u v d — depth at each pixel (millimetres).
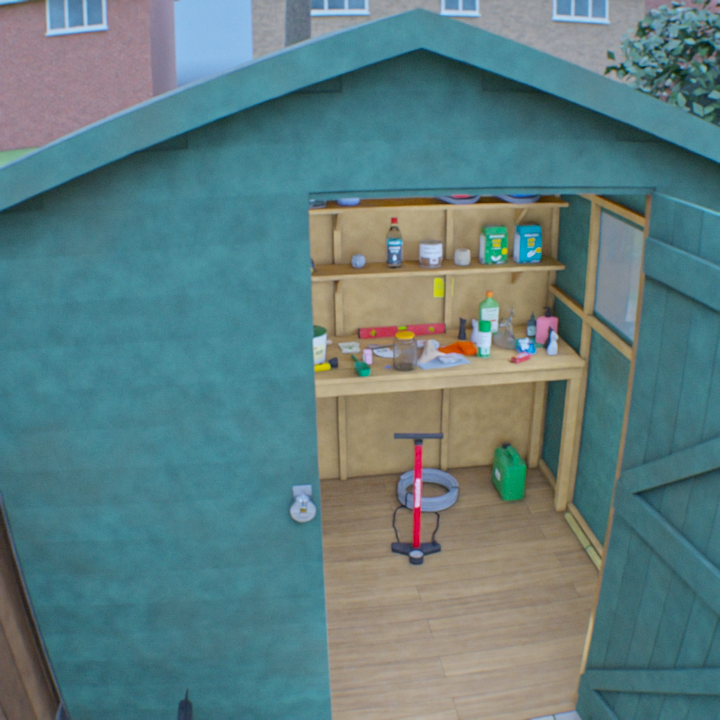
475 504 4093
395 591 3429
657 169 1981
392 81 1811
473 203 3702
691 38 5111
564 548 3692
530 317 3965
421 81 1820
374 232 3903
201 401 2036
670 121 1837
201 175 1828
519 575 3510
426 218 3914
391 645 3092
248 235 1898
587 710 2580
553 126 1903
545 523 3903
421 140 1873
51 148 1657
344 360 3737
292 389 2060
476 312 4136
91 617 2241
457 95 1844
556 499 3999
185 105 1671
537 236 3862
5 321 1880
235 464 2116
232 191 1853
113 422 2022
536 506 4055
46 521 2101
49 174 1677
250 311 1968
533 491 4196
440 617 3253
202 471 2110
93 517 2116
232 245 1901
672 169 1987
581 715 2627
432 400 4286
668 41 5426
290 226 1905
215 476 2121
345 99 1812
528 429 4442
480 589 3425
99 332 1929
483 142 1895
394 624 3217
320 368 3606
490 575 3519
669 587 2062
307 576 2285
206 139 1799
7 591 2193
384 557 3672
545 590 3396
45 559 2146
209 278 1922
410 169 1895
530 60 1739
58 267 1854
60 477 2058
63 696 2349
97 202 1812
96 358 1952
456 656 3019
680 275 1880
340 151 1855
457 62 1814
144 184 1815
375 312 4056
